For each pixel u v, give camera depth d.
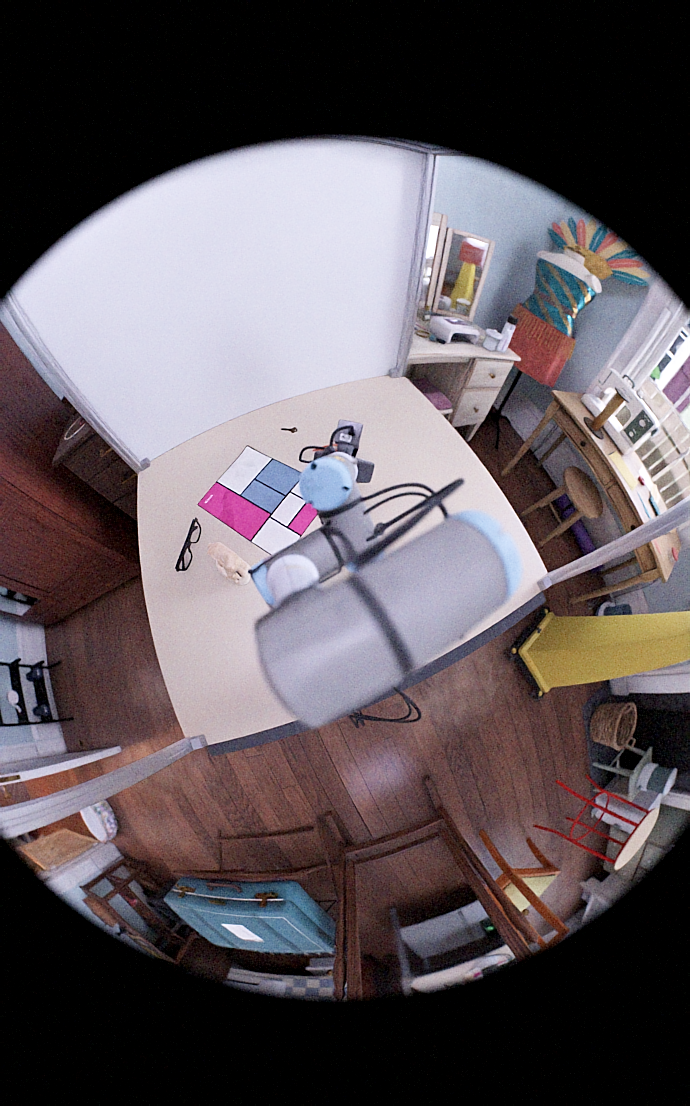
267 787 0.995
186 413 0.629
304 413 0.735
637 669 0.463
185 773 0.992
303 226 0.226
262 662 0.128
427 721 1.097
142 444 0.631
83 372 0.307
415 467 0.668
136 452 0.641
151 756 0.319
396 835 0.781
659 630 0.384
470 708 1.105
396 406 0.743
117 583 1.163
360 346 0.650
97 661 1.158
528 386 1.316
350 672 0.125
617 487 0.700
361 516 0.336
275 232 0.227
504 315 0.947
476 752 1.029
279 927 0.254
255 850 0.847
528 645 1.042
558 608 1.236
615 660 0.559
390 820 0.929
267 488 0.652
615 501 0.737
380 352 0.693
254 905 0.317
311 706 0.123
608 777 0.810
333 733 1.091
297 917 0.293
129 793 0.895
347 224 0.237
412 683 0.516
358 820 0.935
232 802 0.954
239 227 0.184
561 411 0.829
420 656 0.136
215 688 0.511
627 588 1.075
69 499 0.656
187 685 0.510
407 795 0.976
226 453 0.695
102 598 1.281
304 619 0.138
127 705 1.091
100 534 0.845
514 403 1.519
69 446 0.498
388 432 0.706
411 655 0.132
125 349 0.339
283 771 1.027
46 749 0.717
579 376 0.874
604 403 0.794
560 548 1.347
